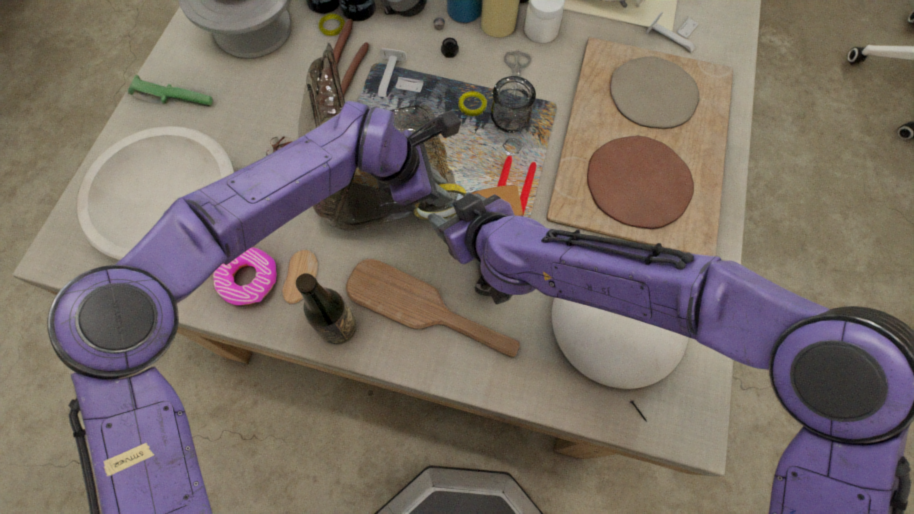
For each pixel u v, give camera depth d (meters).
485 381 0.874
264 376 1.666
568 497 1.543
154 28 2.191
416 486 1.357
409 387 0.872
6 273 1.786
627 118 1.055
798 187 1.935
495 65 1.120
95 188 0.923
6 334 1.709
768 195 1.922
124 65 2.118
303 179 0.573
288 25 1.140
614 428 0.848
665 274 0.488
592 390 0.870
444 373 0.879
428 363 0.885
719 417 0.856
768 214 1.893
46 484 1.545
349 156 0.610
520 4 1.185
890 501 0.385
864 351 0.374
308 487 1.548
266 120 1.063
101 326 0.433
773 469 1.576
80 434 0.447
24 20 2.201
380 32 1.151
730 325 0.453
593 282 0.546
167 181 0.986
